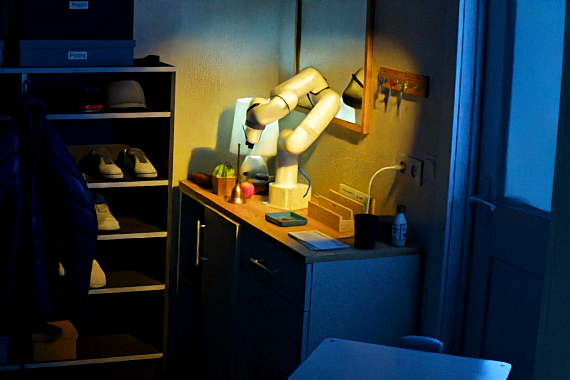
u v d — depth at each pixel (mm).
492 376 2345
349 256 3555
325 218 3910
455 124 3459
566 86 1476
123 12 4214
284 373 3676
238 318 4056
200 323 4365
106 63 4216
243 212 4084
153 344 4514
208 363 4285
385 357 2472
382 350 2517
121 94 4326
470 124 3470
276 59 4728
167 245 4362
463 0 3410
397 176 3798
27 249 4085
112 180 4301
